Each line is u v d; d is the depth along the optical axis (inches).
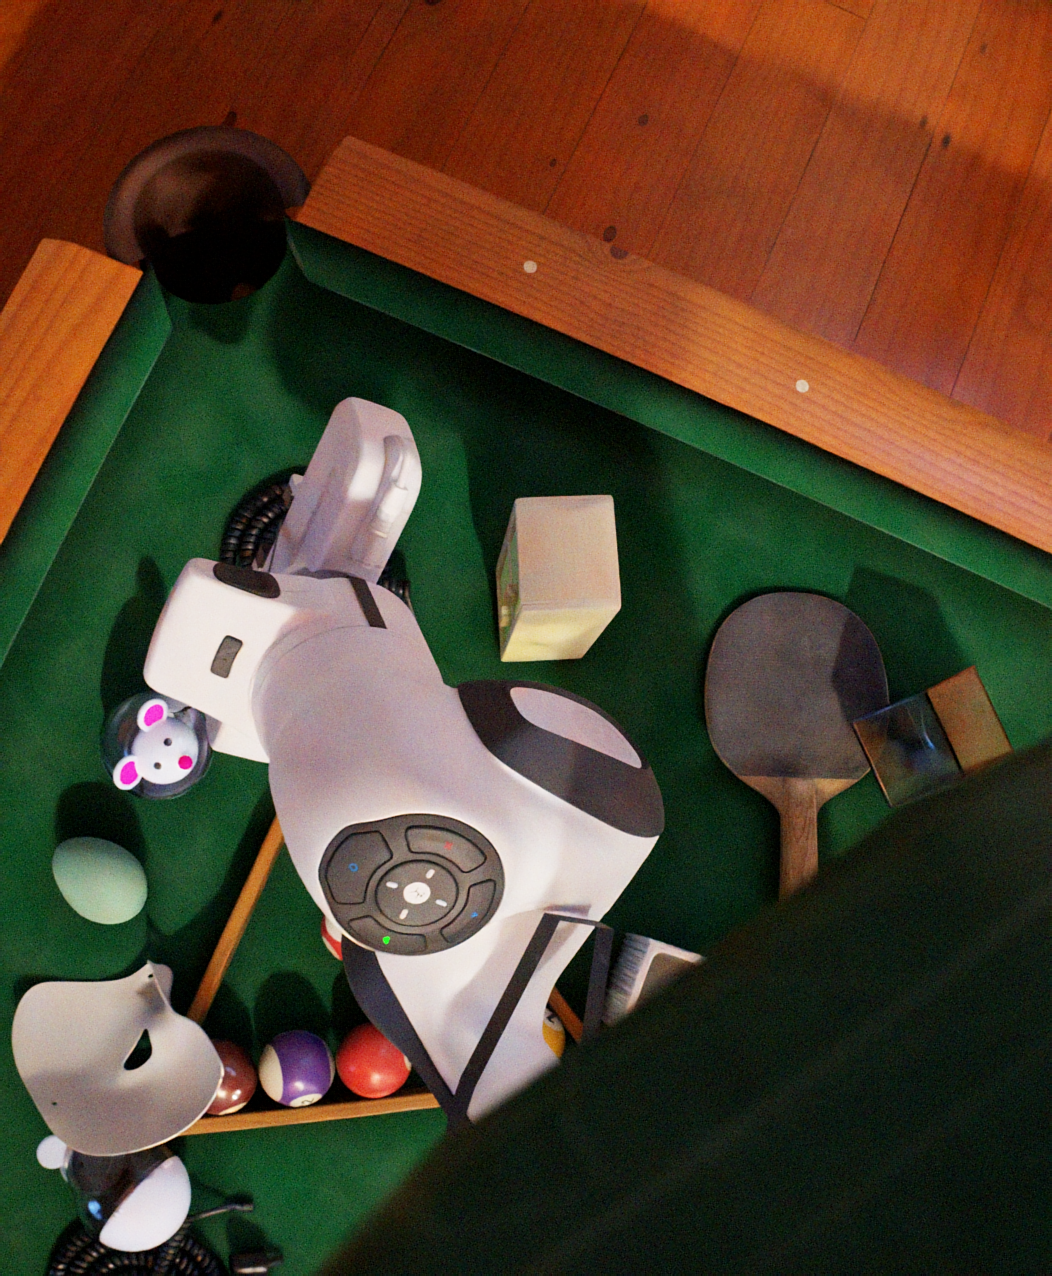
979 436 43.53
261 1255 38.45
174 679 24.16
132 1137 37.16
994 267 79.91
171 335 43.63
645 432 44.47
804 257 78.85
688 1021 3.21
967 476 43.26
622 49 80.15
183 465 42.96
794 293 78.40
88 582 42.08
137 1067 39.80
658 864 42.19
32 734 41.15
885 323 78.61
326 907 20.56
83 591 42.02
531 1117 3.20
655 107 79.66
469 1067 22.44
